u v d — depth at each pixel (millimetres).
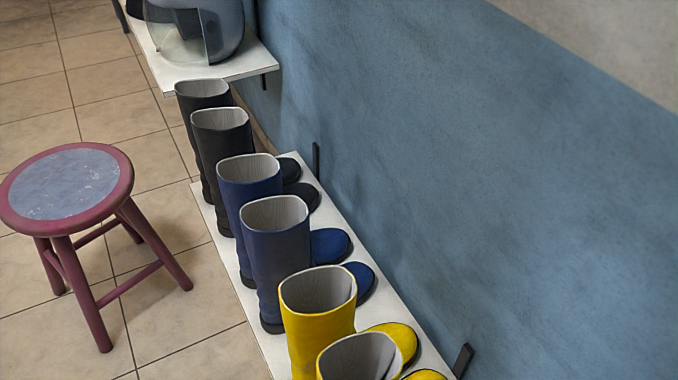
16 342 1314
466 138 735
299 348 776
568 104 546
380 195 1088
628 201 517
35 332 1336
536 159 618
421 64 778
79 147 1199
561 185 595
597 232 568
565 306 660
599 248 574
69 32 2533
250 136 1075
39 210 1049
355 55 974
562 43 527
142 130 1974
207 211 1325
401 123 898
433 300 1020
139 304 1406
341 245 1198
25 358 1283
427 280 1014
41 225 1019
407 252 1058
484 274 813
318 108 1259
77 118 2018
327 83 1151
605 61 488
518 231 697
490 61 635
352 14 930
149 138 1939
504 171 682
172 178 1781
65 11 2700
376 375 791
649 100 460
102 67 2302
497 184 705
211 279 1474
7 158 1833
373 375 794
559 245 632
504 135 657
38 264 1495
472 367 961
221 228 1237
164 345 1319
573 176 573
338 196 1343
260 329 1080
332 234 1209
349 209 1298
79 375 1254
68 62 2325
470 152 738
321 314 706
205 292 1441
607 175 530
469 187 770
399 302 1138
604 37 481
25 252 1526
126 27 2521
